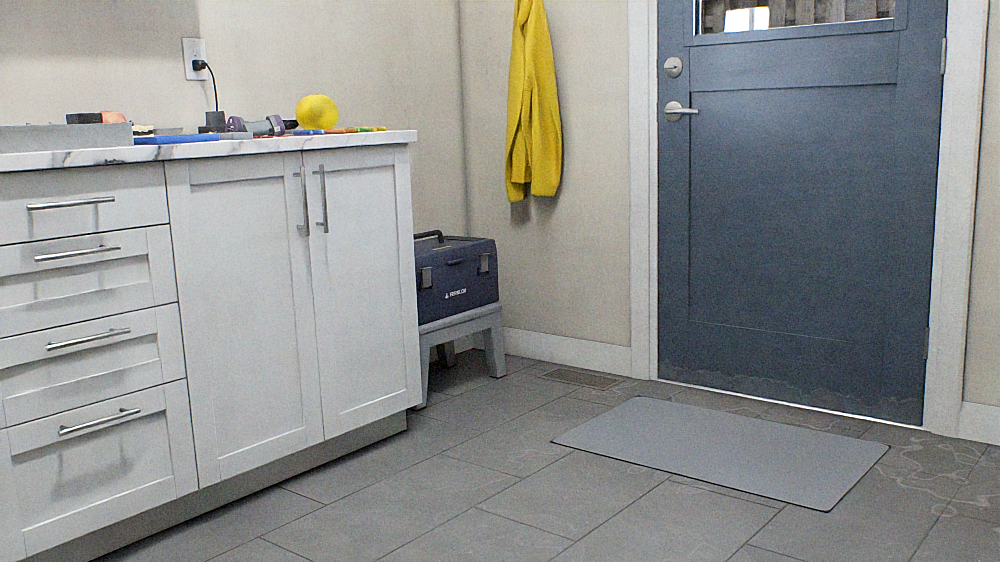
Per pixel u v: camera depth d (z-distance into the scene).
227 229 2.071
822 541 1.933
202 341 2.038
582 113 3.096
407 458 2.481
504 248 3.427
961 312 2.416
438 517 2.114
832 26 2.510
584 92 3.075
